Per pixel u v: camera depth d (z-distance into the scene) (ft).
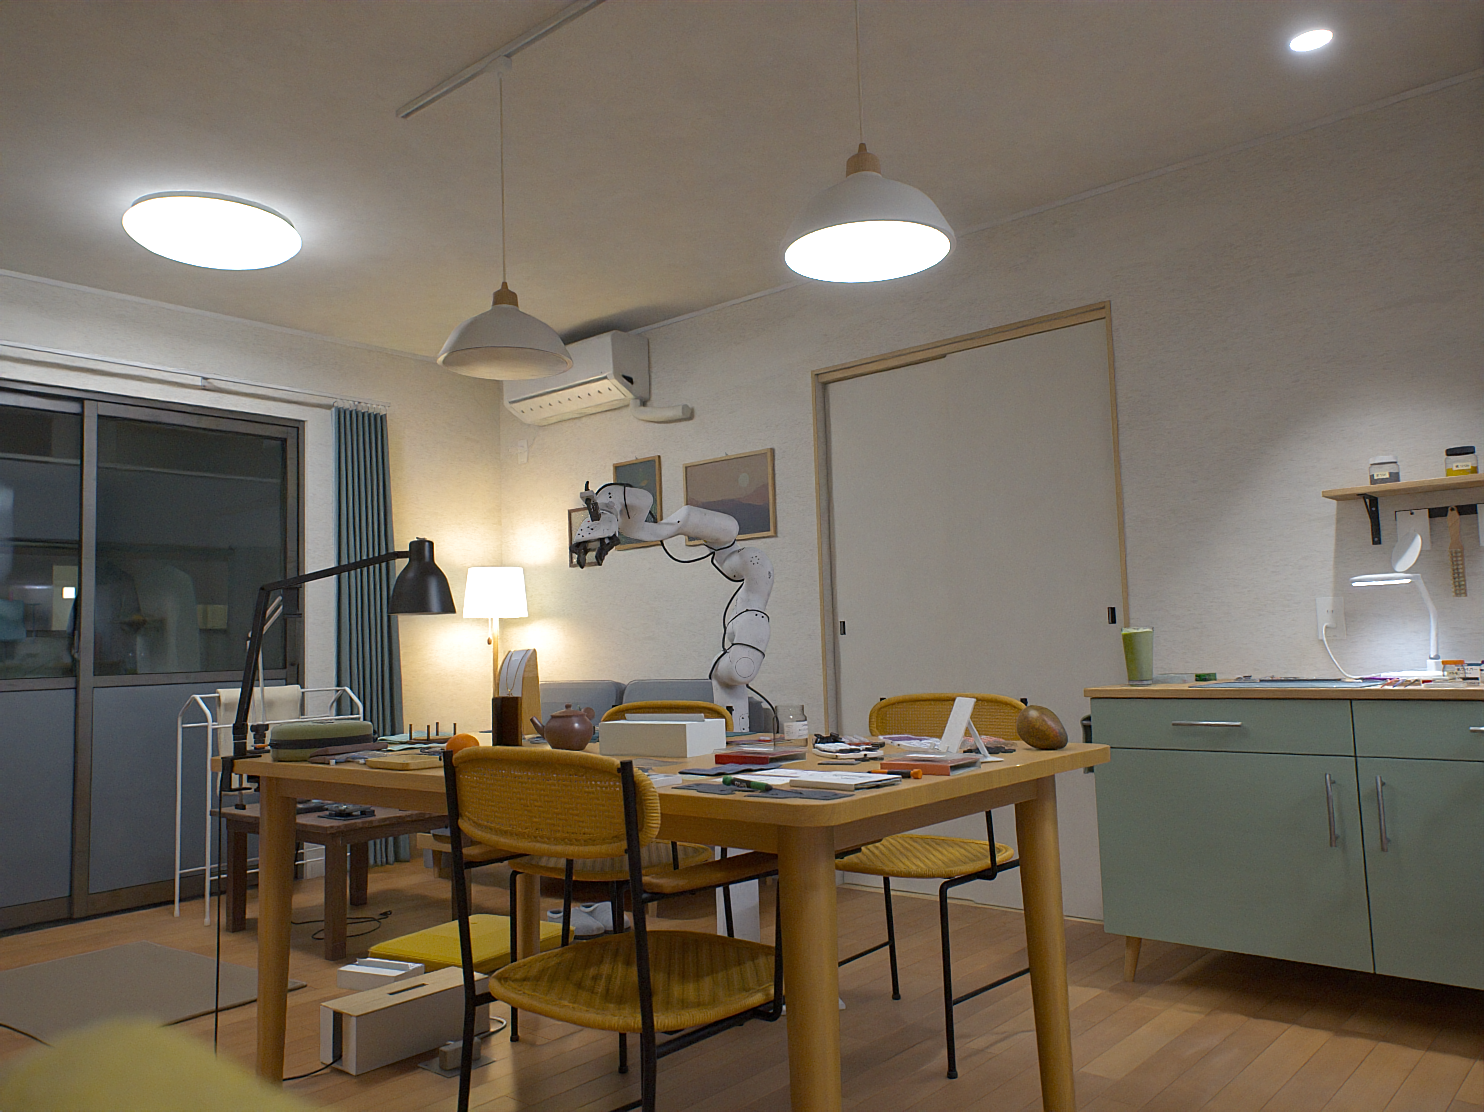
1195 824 9.454
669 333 16.557
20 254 13.278
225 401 15.643
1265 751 9.121
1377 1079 7.667
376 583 16.676
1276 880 9.030
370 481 16.759
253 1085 0.694
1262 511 11.052
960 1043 8.526
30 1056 0.746
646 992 4.796
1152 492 11.765
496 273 14.351
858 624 14.323
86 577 14.261
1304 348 10.872
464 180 11.552
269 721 14.490
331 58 9.179
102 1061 0.718
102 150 10.696
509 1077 8.153
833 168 11.545
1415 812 8.431
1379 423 10.428
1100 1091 7.563
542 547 18.263
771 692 14.997
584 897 14.057
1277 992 9.539
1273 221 11.111
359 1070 8.320
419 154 10.936
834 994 4.971
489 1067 8.366
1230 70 9.873
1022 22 8.976
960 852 8.682
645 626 16.622
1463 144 10.109
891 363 14.016
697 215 12.659
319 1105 7.789
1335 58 9.751
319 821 11.757
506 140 10.693
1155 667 11.666
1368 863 8.617
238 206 11.753
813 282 14.832
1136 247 11.996
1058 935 6.600
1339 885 8.738
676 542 16.278
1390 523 10.334
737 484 15.507
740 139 10.823
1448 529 10.041
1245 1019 8.895
